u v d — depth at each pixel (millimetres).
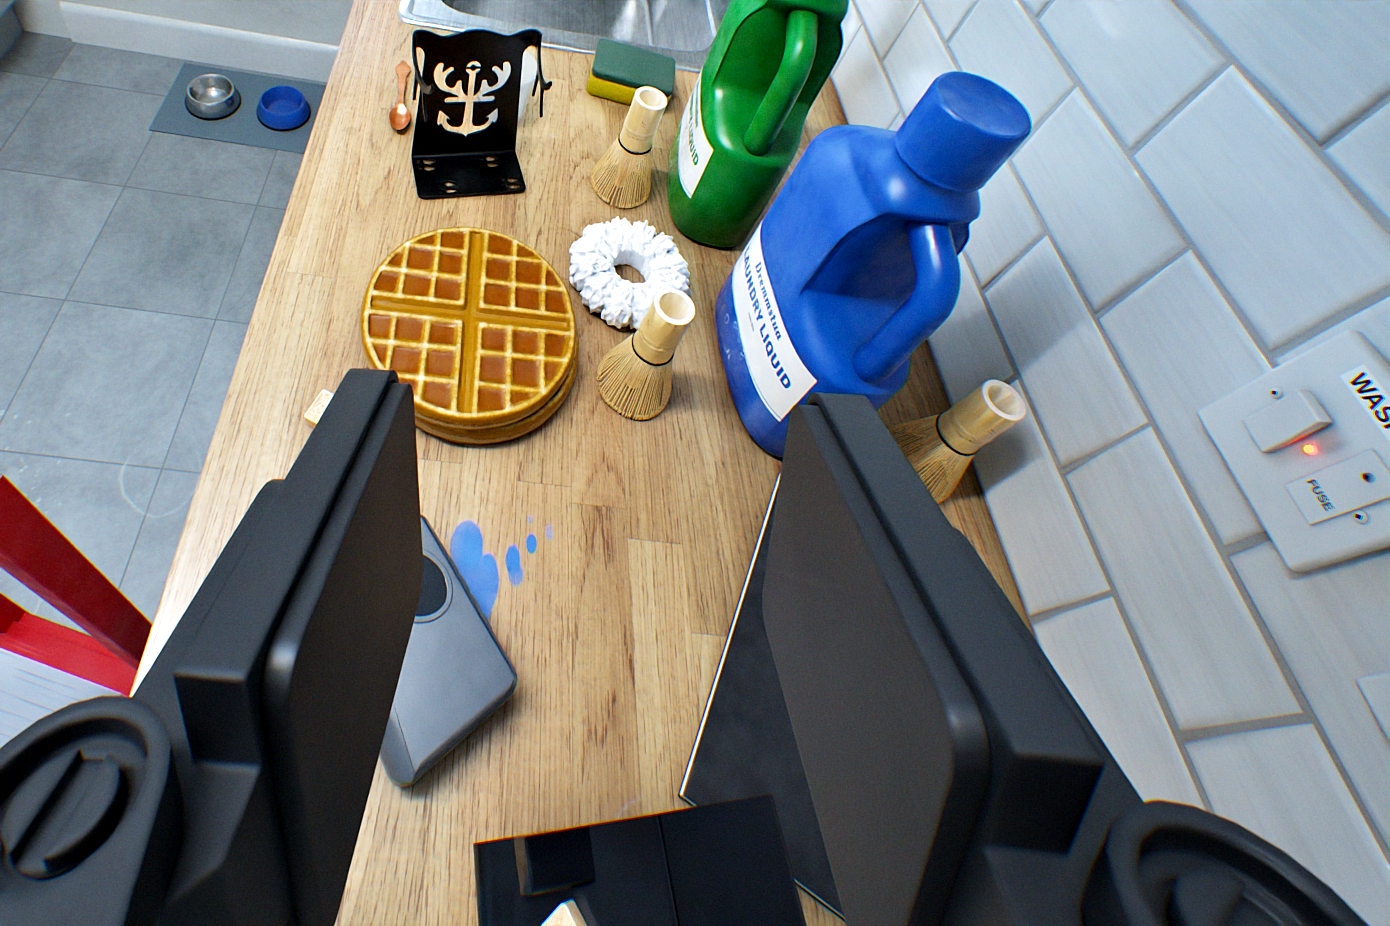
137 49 2065
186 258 1672
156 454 1391
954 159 398
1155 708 422
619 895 298
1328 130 372
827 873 402
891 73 769
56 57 2009
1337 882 332
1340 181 366
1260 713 371
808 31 544
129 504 1328
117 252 1654
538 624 466
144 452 1389
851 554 60
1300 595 359
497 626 462
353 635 62
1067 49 543
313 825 53
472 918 375
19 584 1224
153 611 1230
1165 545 428
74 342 1504
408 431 80
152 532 1305
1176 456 428
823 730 65
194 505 478
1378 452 328
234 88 1978
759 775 425
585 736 432
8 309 1527
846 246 456
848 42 869
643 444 556
